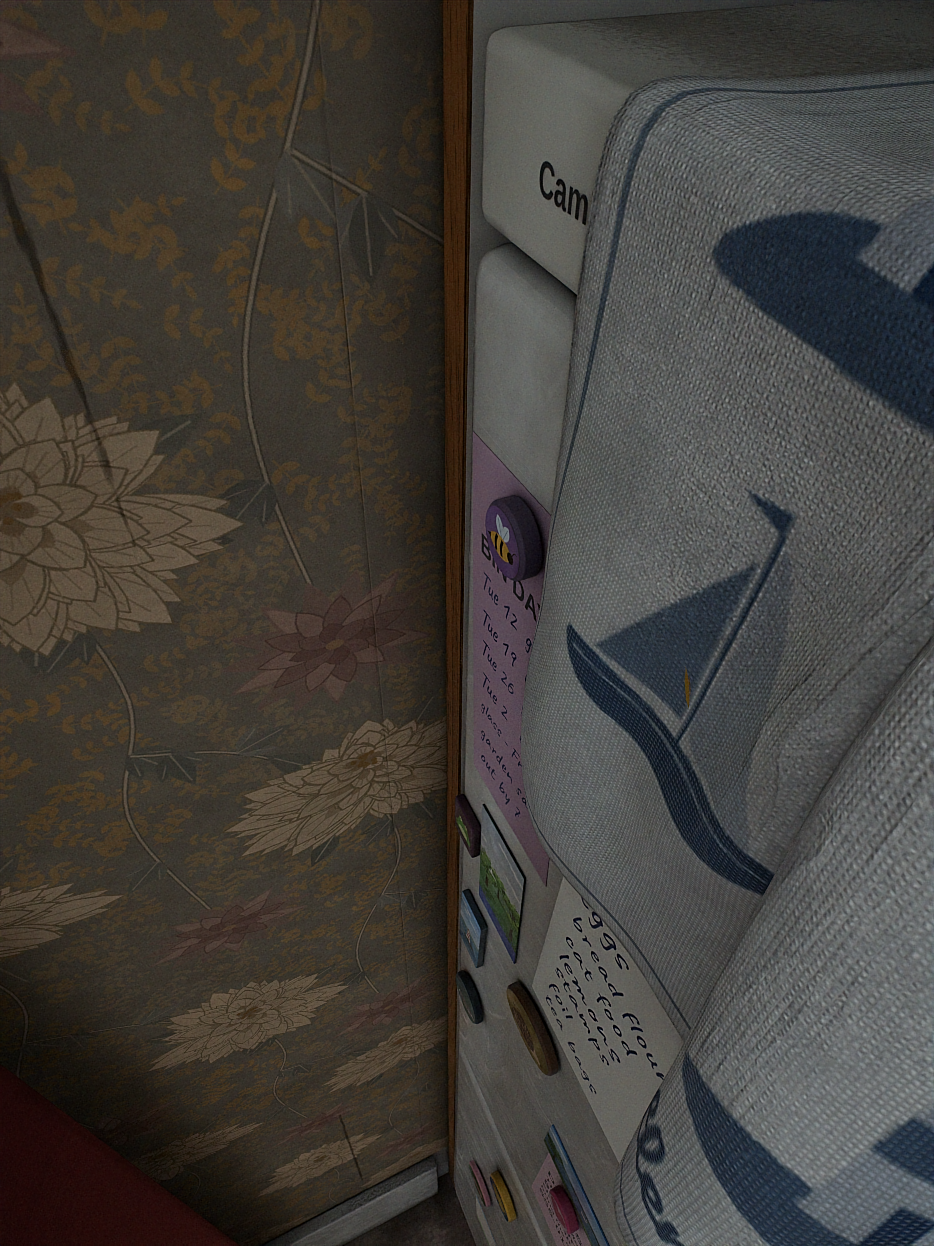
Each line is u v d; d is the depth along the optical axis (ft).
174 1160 2.799
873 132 0.535
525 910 1.474
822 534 0.531
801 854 0.495
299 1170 3.521
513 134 0.765
